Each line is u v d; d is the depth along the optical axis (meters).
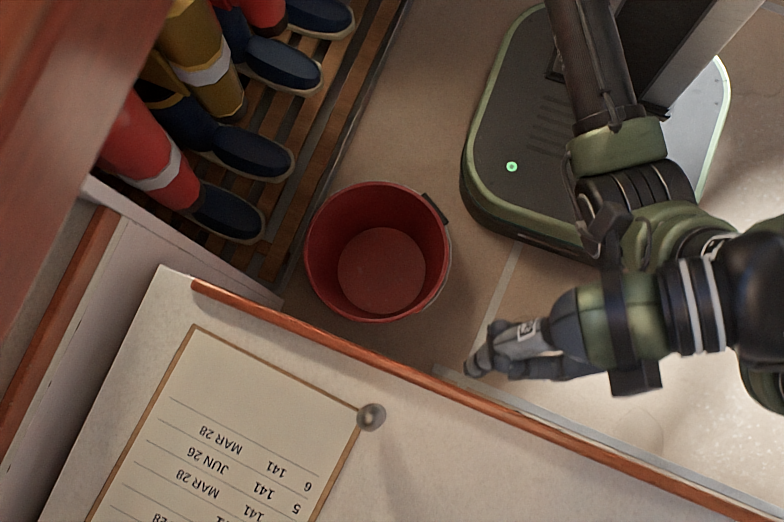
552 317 0.476
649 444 1.662
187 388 0.836
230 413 0.830
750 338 0.418
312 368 0.841
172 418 0.832
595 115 0.742
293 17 1.712
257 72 1.710
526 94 1.538
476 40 1.836
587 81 0.749
